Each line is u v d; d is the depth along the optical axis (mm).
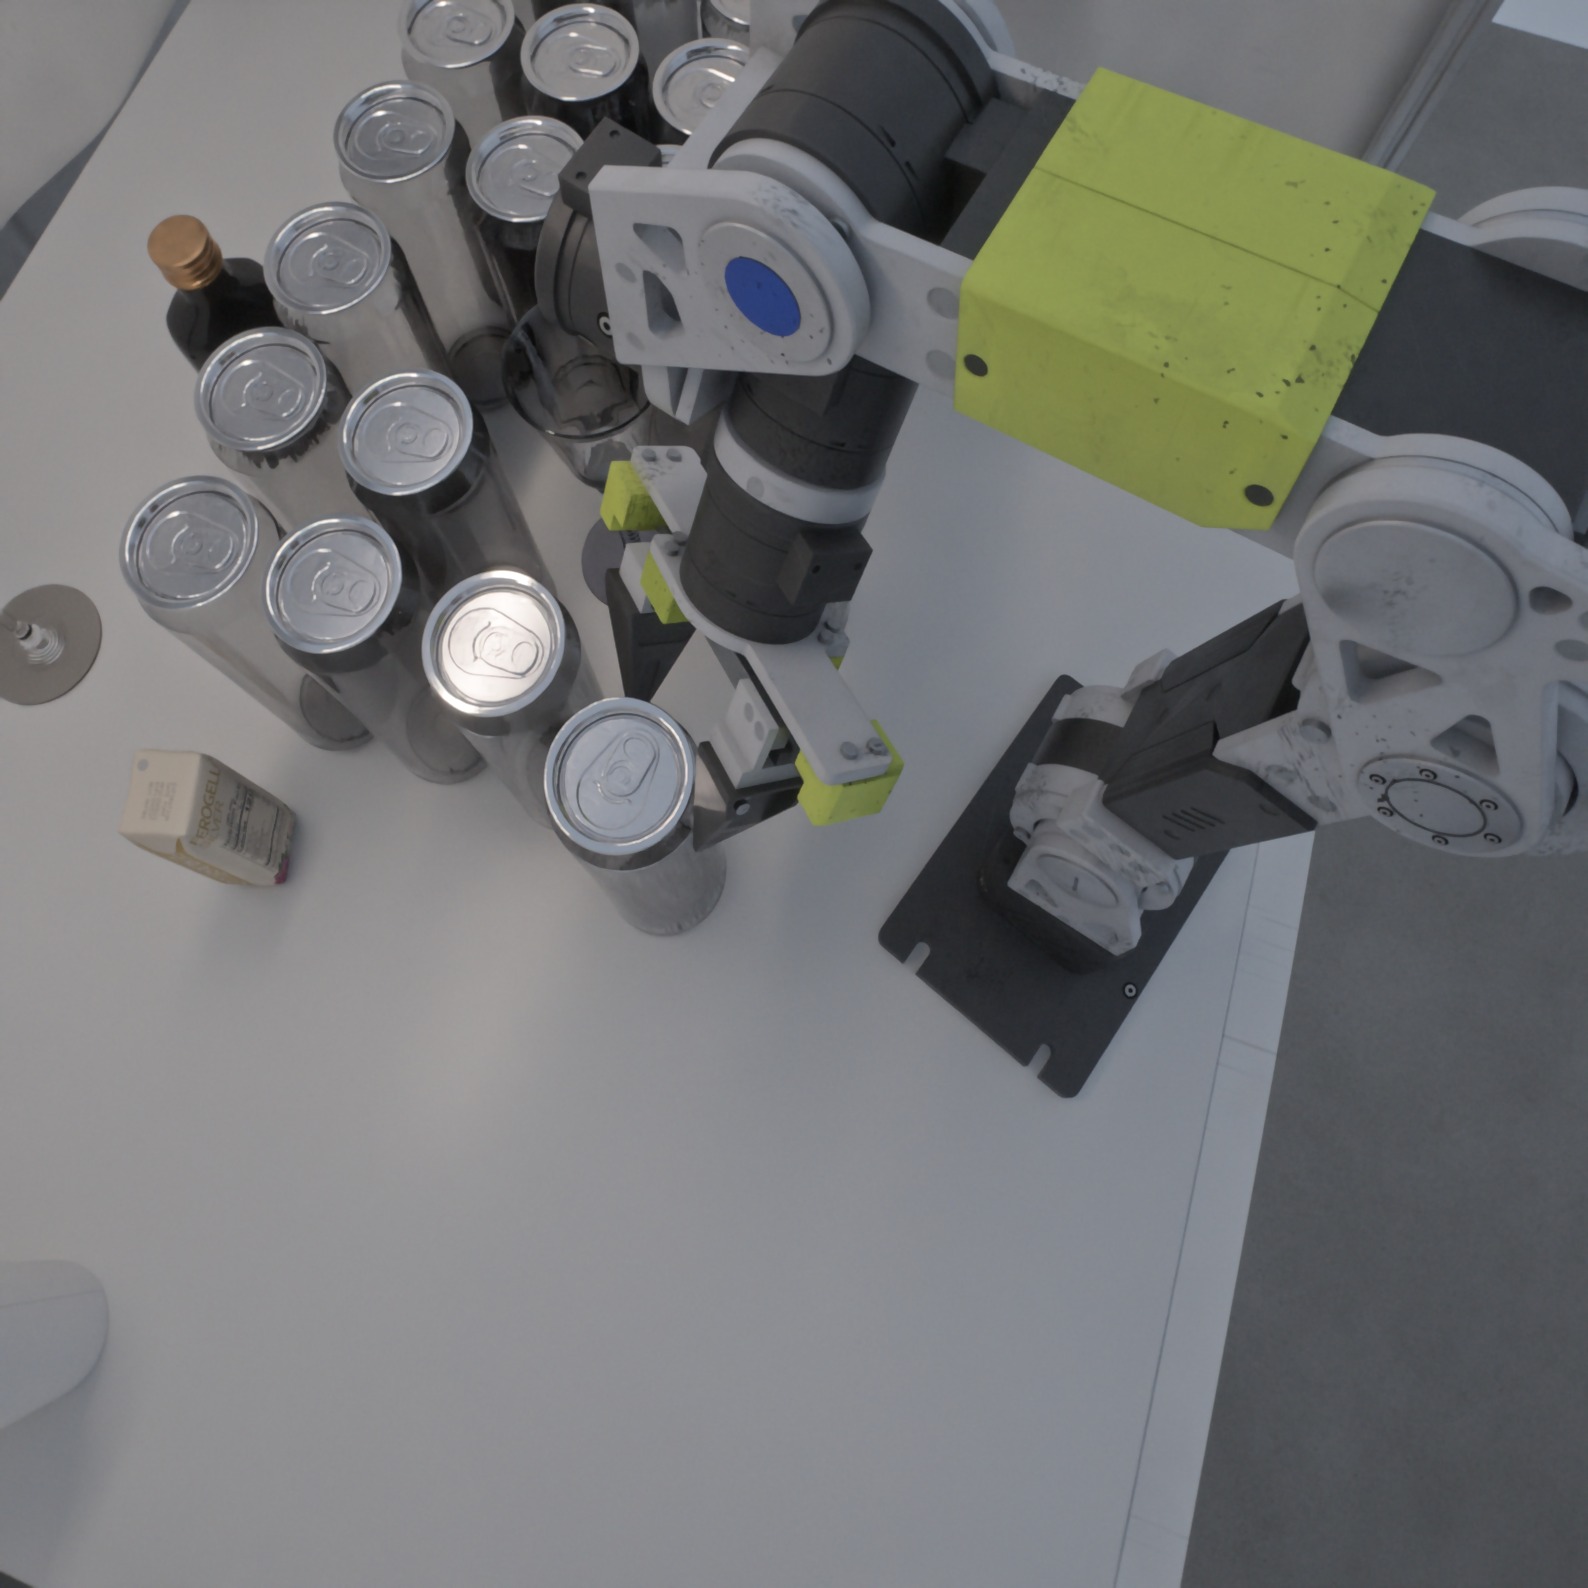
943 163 234
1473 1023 1388
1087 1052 541
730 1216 527
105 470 644
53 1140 534
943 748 596
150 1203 526
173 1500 489
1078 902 465
